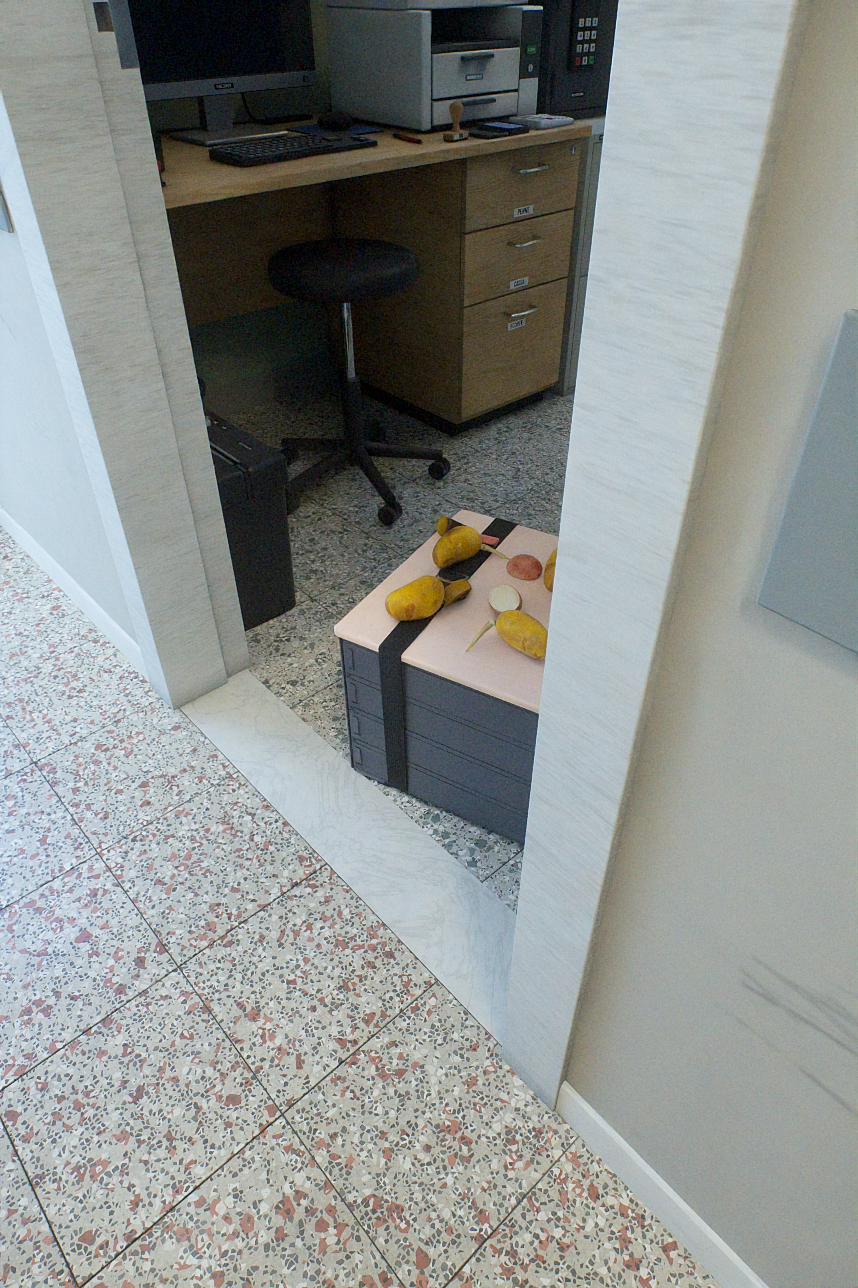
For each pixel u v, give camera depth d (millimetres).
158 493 1282
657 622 515
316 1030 1062
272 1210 909
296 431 2420
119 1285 857
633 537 500
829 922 532
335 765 1412
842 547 408
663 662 544
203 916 1189
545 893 769
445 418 2359
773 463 424
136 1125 975
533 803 717
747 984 622
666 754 580
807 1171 668
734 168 364
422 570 1312
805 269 372
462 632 1190
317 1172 937
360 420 2057
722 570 477
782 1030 615
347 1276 863
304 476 2033
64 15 919
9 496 1841
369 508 2077
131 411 1189
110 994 1100
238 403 2511
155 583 1357
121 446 1204
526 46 2044
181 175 1605
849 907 514
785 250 375
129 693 1553
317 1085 1010
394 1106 991
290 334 2527
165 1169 940
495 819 1264
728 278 387
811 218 361
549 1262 872
